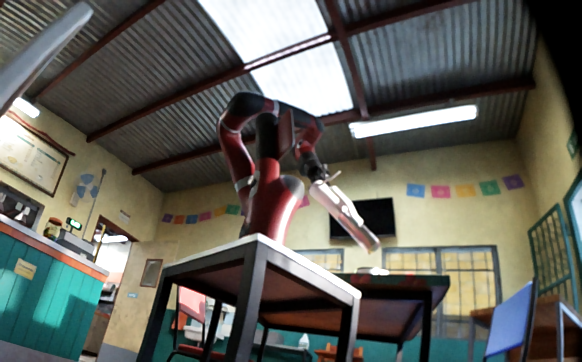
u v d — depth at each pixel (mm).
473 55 752
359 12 1176
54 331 2114
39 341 2047
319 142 2570
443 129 1425
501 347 324
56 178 3874
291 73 2002
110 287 7798
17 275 1972
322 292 533
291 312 749
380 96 1653
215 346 3282
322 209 2711
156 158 4172
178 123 3315
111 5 2084
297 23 1548
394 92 1527
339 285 533
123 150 4281
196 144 3554
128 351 3935
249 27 1796
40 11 2330
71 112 3781
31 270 2021
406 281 489
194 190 4539
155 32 2228
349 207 724
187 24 2025
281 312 786
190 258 761
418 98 1376
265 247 514
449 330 1791
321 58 1701
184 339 3683
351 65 1460
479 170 1208
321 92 2009
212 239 3928
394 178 2030
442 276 407
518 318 271
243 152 996
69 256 2175
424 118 1322
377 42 1276
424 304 451
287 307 755
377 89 1619
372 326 838
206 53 2227
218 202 4060
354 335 517
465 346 1115
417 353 1472
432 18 813
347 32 1310
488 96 851
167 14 2002
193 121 3167
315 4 1334
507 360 547
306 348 2284
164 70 2625
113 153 4418
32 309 2022
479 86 860
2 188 3636
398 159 2010
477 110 898
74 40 2600
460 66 896
